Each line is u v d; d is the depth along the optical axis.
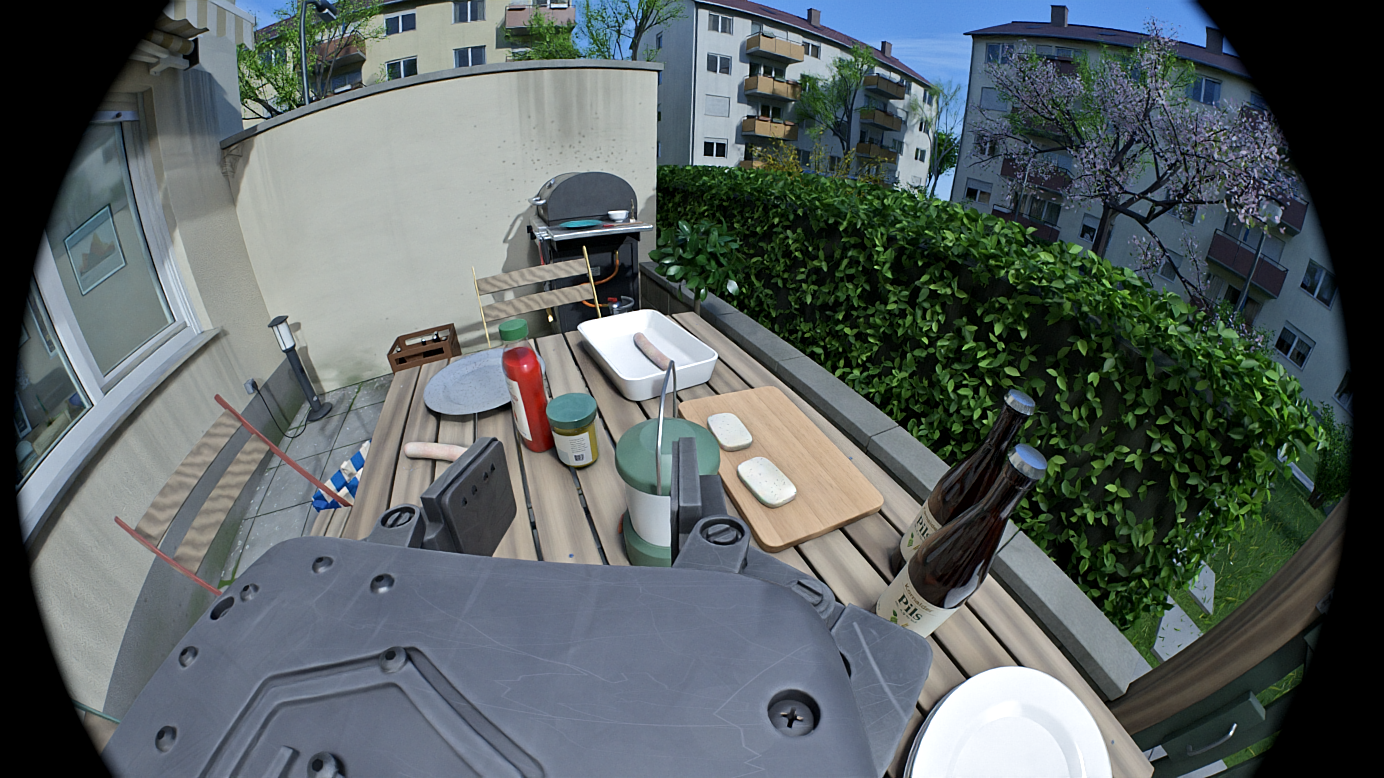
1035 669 0.290
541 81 1.638
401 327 2.135
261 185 1.176
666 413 0.669
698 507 0.084
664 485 0.320
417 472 0.531
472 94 1.524
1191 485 0.413
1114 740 0.189
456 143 1.662
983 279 0.818
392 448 0.573
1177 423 0.440
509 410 0.668
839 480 0.525
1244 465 0.309
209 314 1.041
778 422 0.630
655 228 2.518
